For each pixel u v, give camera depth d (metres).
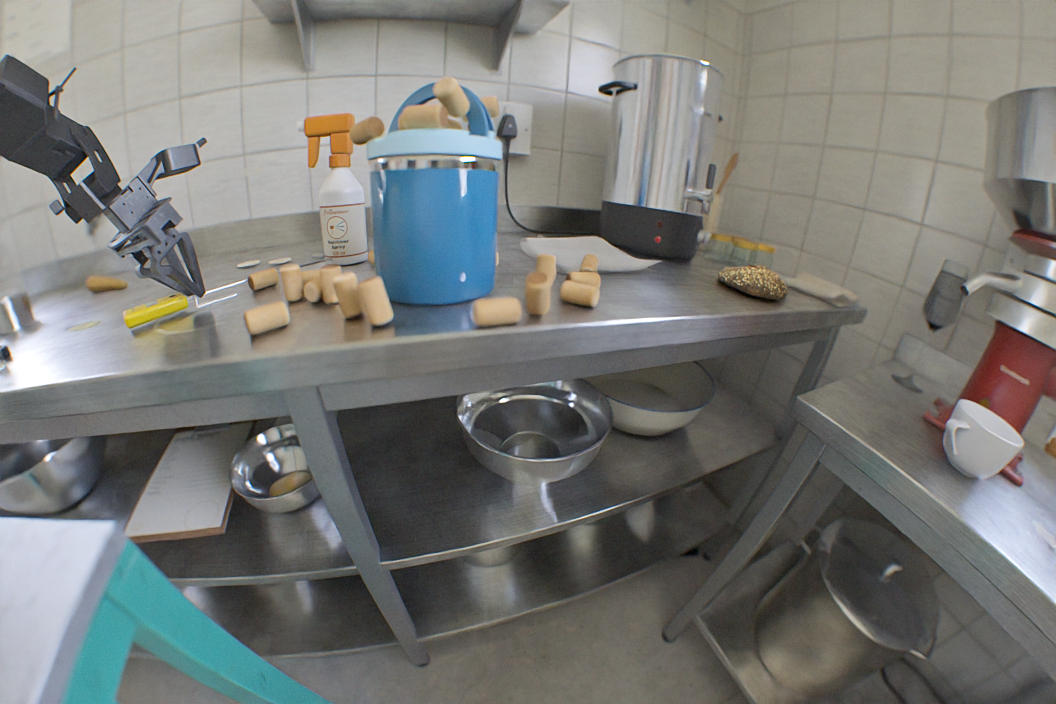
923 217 0.466
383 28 0.533
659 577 0.937
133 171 0.458
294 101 0.547
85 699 0.051
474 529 0.506
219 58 0.435
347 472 0.357
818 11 0.508
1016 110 0.134
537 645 0.757
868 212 0.590
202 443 0.575
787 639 0.481
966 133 0.320
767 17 0.648
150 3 0.298
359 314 0.290
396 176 0.269
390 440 0.670
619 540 0.855
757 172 0.874
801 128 0.696
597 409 0.620
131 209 0.212
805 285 0.588
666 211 0.603
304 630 0.562
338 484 0.344
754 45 0.729
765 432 0.746
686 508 0.949
